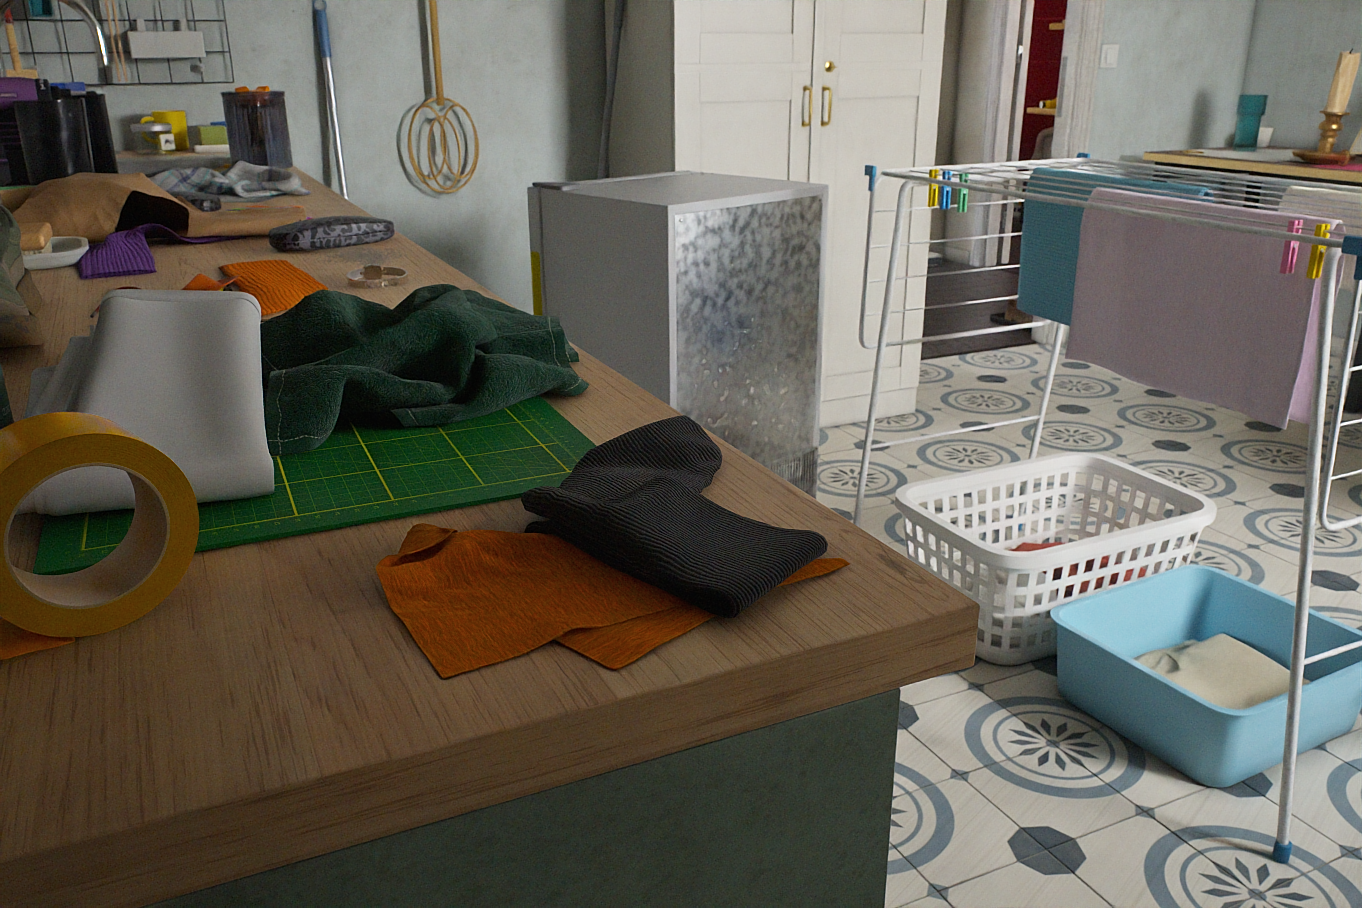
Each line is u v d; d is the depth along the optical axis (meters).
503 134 3.257
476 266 3.347
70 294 1.125
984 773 1.829
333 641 0.458
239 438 0.600
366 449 0.670
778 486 0.617
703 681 0.431
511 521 0.573
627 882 0.447
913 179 2.084
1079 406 3.696
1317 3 4.142
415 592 0.491
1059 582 2.086
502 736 0.399
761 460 2.464
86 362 0.681
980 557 2.053
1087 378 4.008
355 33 3.000
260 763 0.379
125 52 2.761
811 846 0.487
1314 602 2.382
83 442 0.441
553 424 0.712
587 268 2.303
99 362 0.643
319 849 0.381
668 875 0.455
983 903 1.550
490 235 3.336
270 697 0.418
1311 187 1.941
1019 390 3.873
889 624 0.468
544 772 0.412
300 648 0.453
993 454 3.264
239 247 1.391
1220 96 4.442
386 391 0.692
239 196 1.856
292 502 0.591
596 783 0.424
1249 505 2.889
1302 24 4.207
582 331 2.368
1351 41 4.049
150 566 0.474
